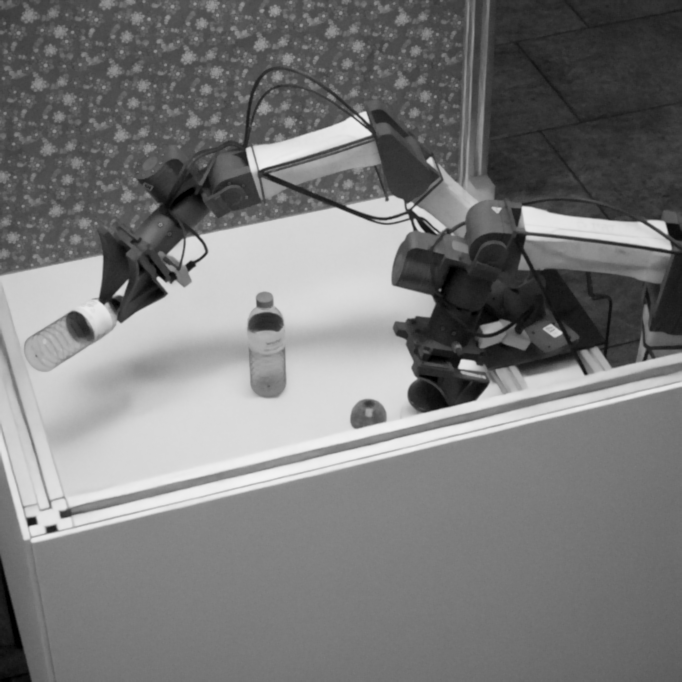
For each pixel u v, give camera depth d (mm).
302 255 2928
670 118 4805
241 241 2960
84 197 2853
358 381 2685
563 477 1729
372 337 2764
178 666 1719
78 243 2905
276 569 1677
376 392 2665
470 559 1761
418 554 1731
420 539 1718
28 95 2703
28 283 2879
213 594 1671
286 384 2682
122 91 2752
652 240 2106
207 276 2888
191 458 2560
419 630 1806
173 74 2763
